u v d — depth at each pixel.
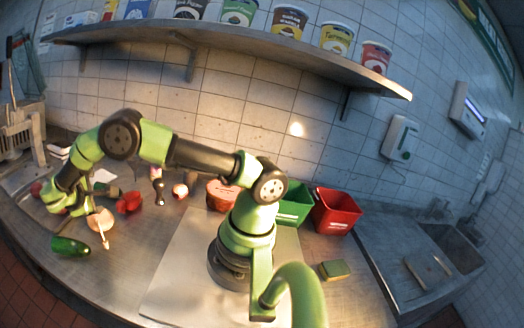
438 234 1.011
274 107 0.757
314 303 0.097
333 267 0.488
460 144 0.825
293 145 0.821
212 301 0.333
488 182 0.914
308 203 0.669
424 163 0.871
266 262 0.324
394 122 0.742
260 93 0.734
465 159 0.871
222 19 0.460
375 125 0.787
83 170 0.201
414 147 0.831
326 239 0.657
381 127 0.790
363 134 0.804
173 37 0.444
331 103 0.751
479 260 0.580
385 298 0.430
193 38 0.516
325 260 0.551
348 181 0.897
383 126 0.788
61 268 0.230
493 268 0.630
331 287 0.447
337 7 0.585
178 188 0.637
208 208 0.671
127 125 0.193
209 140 0.805
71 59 0.592
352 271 0.515
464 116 0.646
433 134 0.801
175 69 0.682
